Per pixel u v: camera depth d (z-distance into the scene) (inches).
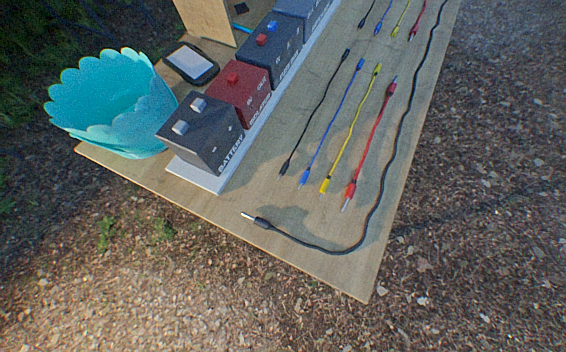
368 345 36.31
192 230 45.55
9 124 58.42
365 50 21.57
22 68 68.15
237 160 16.94
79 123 16.35
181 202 16.33
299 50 20.84
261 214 15.62
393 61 20.78
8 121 56.43
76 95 16.45
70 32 70.48
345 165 16.77
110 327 39.43
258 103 17.49
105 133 14.13
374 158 16.87
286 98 19.72
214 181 16.34
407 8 23.75
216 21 20.76
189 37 23.88
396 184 15.94
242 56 17.56
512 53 59.97
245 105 15.79
